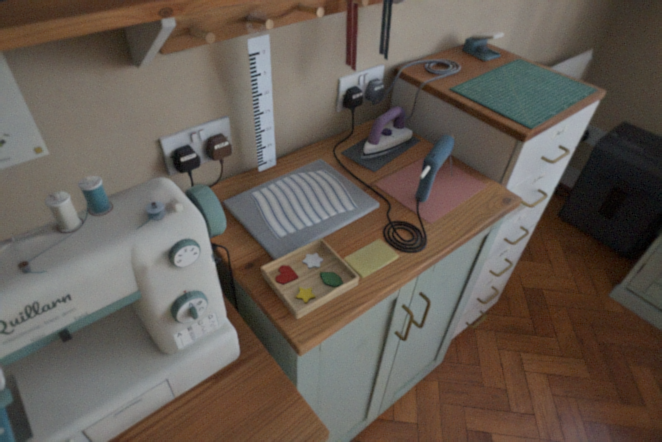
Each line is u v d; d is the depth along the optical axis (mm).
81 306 491
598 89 1080
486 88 1053
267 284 766
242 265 795
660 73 1816
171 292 558
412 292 909
